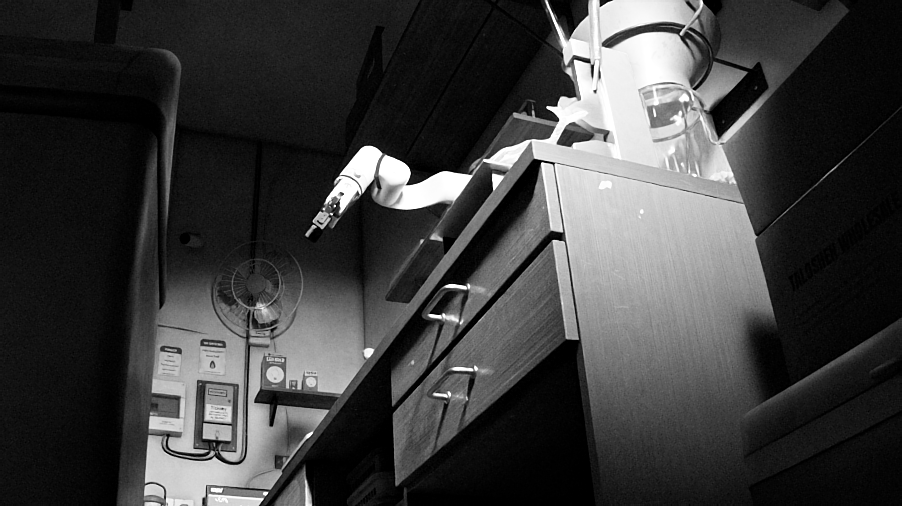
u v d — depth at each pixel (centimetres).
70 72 74.9
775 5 176.3
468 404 126.6
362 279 448.3
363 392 180.0
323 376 414.0
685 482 98.8
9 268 64.4
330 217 213.0
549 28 277.5
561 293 105.6
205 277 415.2
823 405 83.8
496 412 122.0
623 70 143.3
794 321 94.9
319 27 396.4
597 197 115.5
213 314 407.6
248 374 398.7
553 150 116.7
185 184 435.5
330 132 463.5
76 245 67.0
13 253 65.1
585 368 101.3
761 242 102.1
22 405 59.6
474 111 311.7
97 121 73.1
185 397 382.9
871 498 76.0
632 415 100.6
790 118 97.8
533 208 115.4
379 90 298.7
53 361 61.9
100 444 60.3
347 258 451.0
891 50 83.2
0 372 60.3
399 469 150.6
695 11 168.3
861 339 84.7
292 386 394.3
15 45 86.7
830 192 91.5
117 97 74.2
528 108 251.9
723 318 113.8
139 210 71.1
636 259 112.8
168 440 367.8
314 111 447.8
